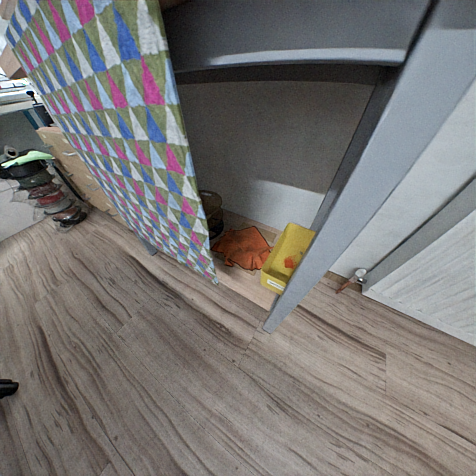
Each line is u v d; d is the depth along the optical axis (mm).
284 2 91
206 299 695
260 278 463
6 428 381
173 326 615
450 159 307
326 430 407
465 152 286
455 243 314
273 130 484
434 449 355
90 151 288
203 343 574
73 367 507
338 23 86
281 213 679
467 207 282
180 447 388
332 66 272
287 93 402
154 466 359
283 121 452
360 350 547
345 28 86
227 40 123
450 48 65
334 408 440
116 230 1027
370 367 508
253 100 457
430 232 363
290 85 387
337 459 364
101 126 210
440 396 434
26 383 463
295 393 470
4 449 352
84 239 969
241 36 116
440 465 333
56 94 220
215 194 624
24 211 1021
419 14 67
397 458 353
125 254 879
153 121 152
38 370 492
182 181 192
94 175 379
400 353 531
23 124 1087
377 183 126
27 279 756
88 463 353
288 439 398
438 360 505
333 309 657
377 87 252
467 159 290
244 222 698
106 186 376
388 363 513
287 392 473
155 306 672
